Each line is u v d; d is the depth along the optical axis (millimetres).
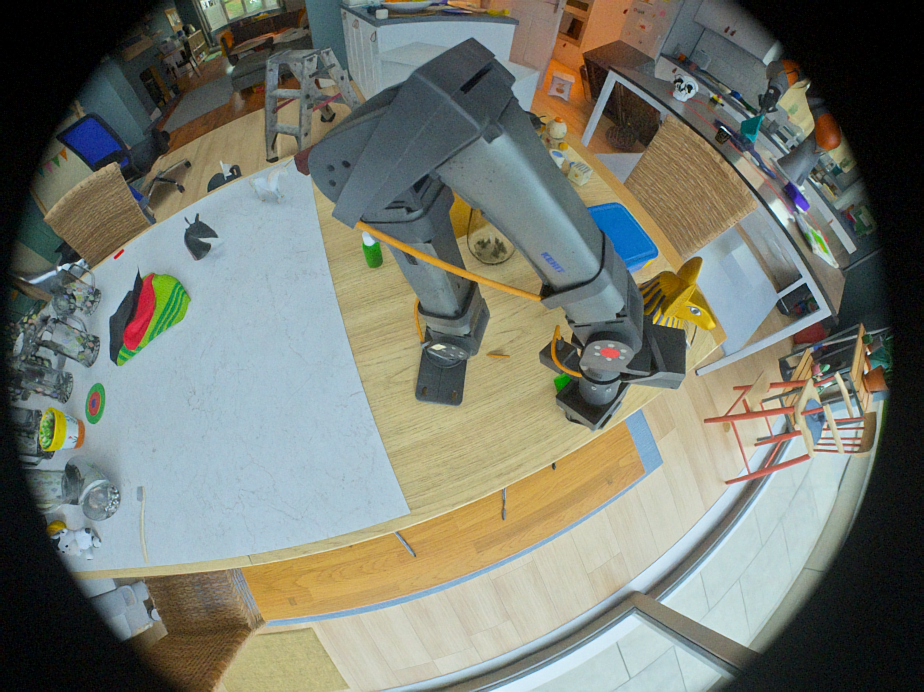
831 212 980
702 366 1340
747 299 1283
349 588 561
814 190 1061
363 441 444
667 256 639
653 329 279
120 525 310
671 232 894
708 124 861
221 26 3691
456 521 650
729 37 1092
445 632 840
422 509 413
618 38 1958
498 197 159
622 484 692
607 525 1033
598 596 901
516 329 532
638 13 1537
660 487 1094
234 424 433
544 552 992
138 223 702
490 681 692
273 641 730
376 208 179
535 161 144
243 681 594
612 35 2047
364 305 532
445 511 413
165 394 434
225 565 335
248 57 2115
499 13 1107
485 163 138
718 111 1070
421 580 585
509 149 130
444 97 97
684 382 1298
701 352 541
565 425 472
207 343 482
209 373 461
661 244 653
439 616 870
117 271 536
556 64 3002
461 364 491
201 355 472
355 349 501
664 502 1065
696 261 301
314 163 154
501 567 966
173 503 359
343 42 1912
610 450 729
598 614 861
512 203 160
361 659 754
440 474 435
